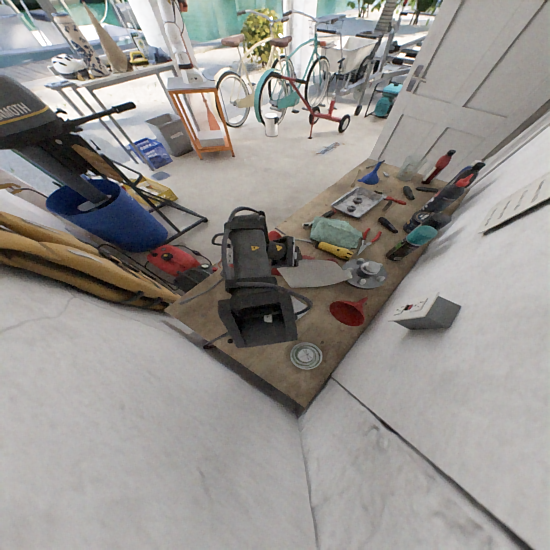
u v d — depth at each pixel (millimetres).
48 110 912
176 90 1812
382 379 338
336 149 2660
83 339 308
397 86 2779
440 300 319
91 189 1295
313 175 2365
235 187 2242
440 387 230
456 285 379
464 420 181
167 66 1851
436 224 616
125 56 1617
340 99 3489
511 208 408
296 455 346
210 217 2000
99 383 242
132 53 1686
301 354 579
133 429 209
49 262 444
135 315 554
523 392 161
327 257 766
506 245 345
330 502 238
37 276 428
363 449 260
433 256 639
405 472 193
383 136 1778
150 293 605
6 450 137
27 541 107
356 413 328
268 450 312
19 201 1473
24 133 890
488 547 120
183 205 2086
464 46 1152
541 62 1045
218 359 611
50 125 932
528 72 1092
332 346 599
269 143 2727
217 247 1807
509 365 186
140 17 1699
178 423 255
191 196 2160
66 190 1377
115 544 124
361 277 661
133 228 1492
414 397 250
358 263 690
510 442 144
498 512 123
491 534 123
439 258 577
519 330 205
